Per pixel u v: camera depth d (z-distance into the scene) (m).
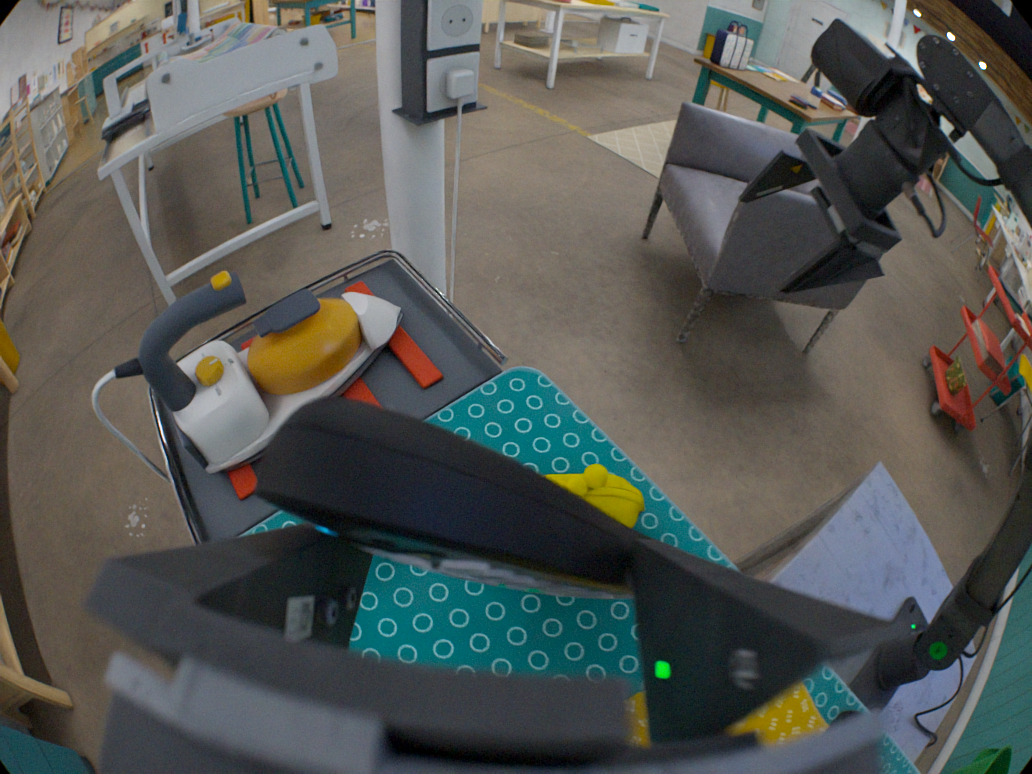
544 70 3.639
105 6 4.698
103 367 1.423
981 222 4.013
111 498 1.133
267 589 0.065
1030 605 0.711
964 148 3.674
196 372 0.329
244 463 0.364
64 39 2.131
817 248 1.284
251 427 0.352
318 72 1.372
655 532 0.361
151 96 0.950
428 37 0.474
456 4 0.451
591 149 2.620
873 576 0.402
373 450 0.074
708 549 0.354
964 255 3.102
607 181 2.387
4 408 1.200
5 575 0.774
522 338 1.663
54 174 2.762
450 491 0.079
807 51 5.232
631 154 2.635
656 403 1.551
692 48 5.280
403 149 0.684
